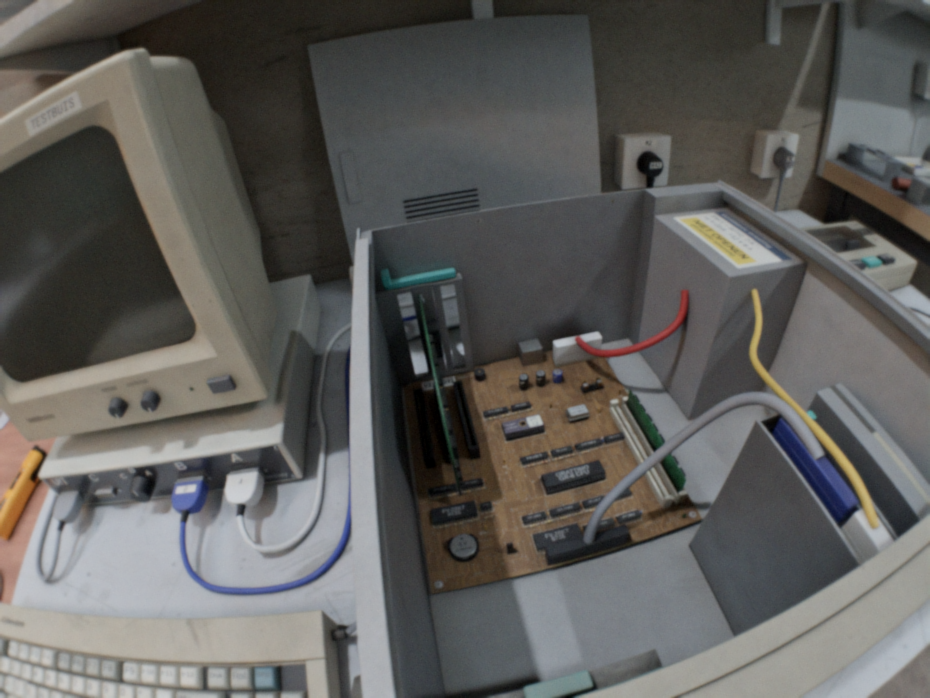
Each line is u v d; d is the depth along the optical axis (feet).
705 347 1.195
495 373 1.598
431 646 0.844
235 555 1.132
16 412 1.019
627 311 1.632
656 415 1.402
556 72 1.792
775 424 0.726
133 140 0.720
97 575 1.044
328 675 0.801
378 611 0.436
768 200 2.522
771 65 1.964
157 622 0.852
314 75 1.636
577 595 0.985
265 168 1.895
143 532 1.184
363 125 1.773
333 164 1.825
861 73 1.947
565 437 1.344
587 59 1.780
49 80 1.322
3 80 0.947
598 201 1.338
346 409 1.552
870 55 1.868
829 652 0.323
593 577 1.016
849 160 2.267
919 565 0.357
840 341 0.985
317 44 1.577
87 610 0.942
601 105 2.012
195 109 0.953
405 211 1.978
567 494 1.188
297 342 1.581
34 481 1.424
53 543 1.117
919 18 1.669
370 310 0.932
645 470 0.943
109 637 0.800
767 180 2.428
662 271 1.354
